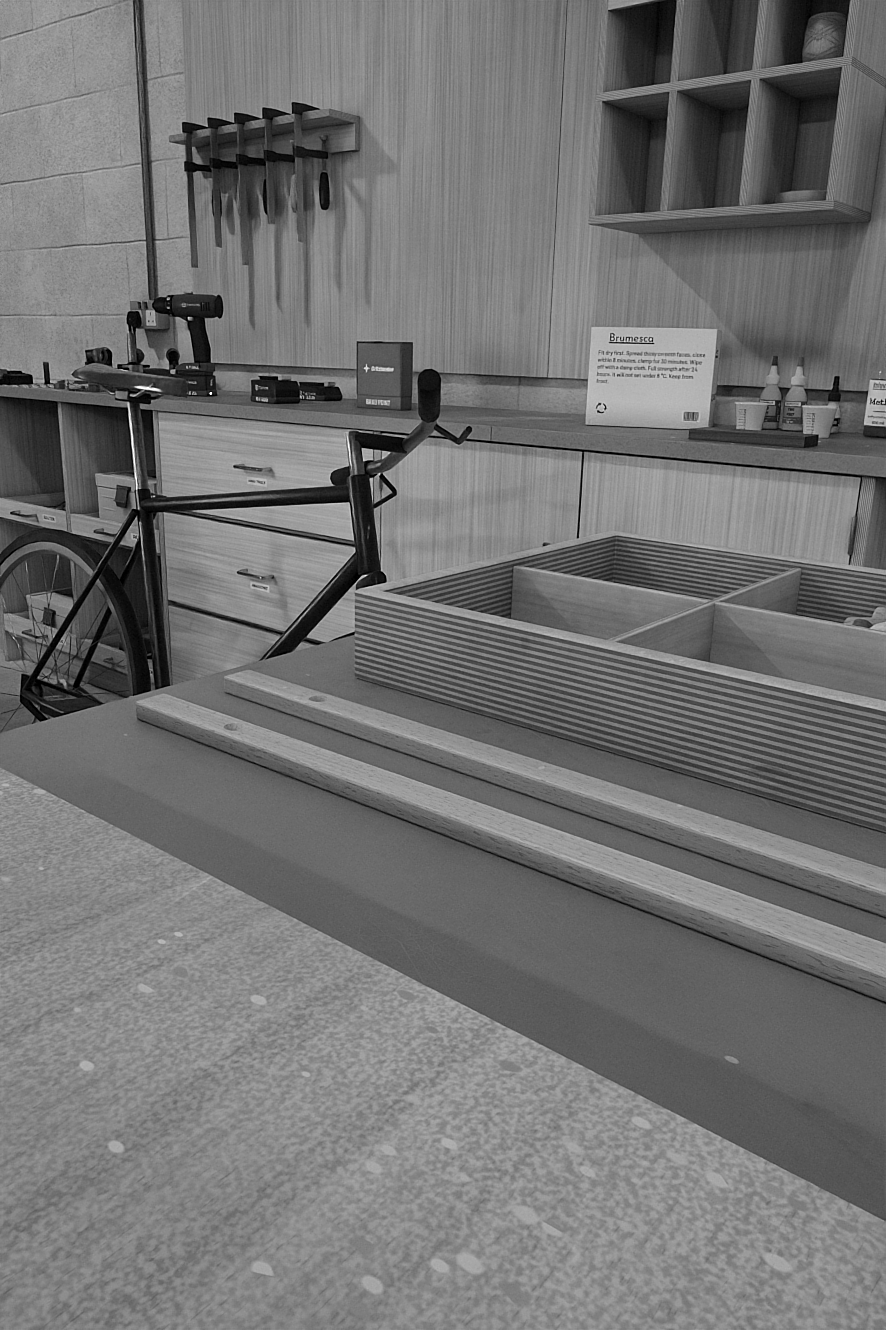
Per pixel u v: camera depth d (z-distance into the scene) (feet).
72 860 0.620
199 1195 0.379
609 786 1.081
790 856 0.939
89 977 0.506
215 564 8.623
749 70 6.542
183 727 1.248
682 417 6.512
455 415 7.383
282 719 1.320
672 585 1.906
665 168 6.352
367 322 8.980
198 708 1.280
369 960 0.526
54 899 0.576
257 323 9.850
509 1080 0.442
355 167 8.707
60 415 9.626
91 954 0.525
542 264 7.771
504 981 0.784
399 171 8.428
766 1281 0.349
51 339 12.200
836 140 5.708
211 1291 0.341
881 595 1.672
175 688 1.428
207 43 9.498
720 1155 0.404
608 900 0.904
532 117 7.569
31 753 1.192
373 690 1.440
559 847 0.945
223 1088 0.433
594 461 6.131
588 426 6.625
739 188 6.734
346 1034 0.469
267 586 8.257
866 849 1.010
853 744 1.045
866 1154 0.623
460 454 6.754
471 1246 0.360
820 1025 0.742
